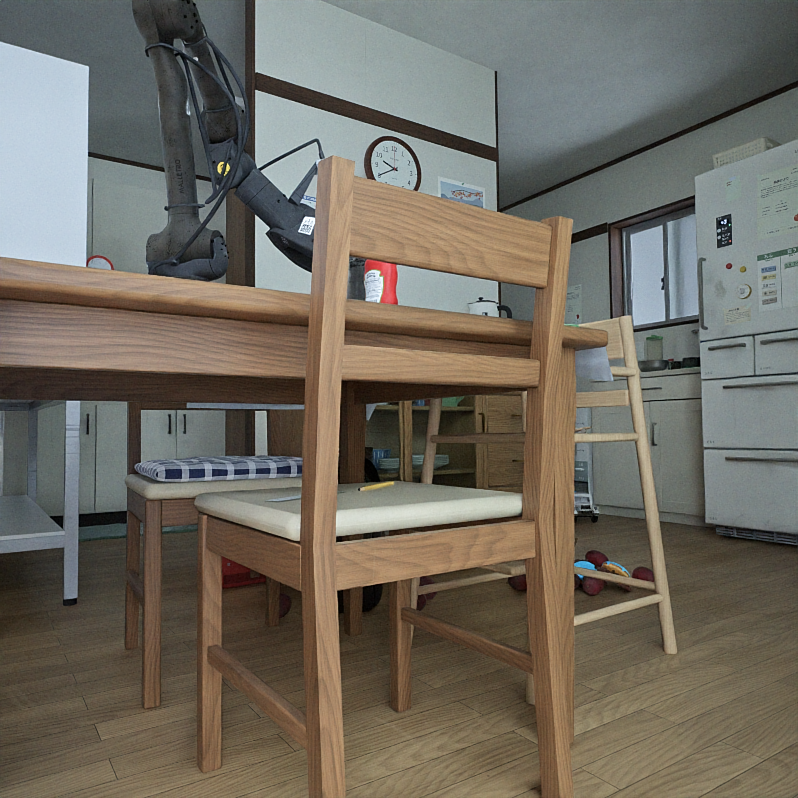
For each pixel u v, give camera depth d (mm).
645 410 3718
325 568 721
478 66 3275
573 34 3038
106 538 3237
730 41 3105
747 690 1293
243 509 868
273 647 1581
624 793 932
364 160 2850
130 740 1108
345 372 740
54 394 1311
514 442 1371
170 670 1434
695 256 4081
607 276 4504
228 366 789
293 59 2695
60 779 985
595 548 2859
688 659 1471
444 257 804
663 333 4131
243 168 1165
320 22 2775
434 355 811
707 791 935
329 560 725
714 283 3114
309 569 722
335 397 724
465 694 1288
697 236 3192
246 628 1738
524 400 1813
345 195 707
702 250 3169
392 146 2920
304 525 734
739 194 3017
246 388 1538
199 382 1476
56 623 1801
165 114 962
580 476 4098
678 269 4179
